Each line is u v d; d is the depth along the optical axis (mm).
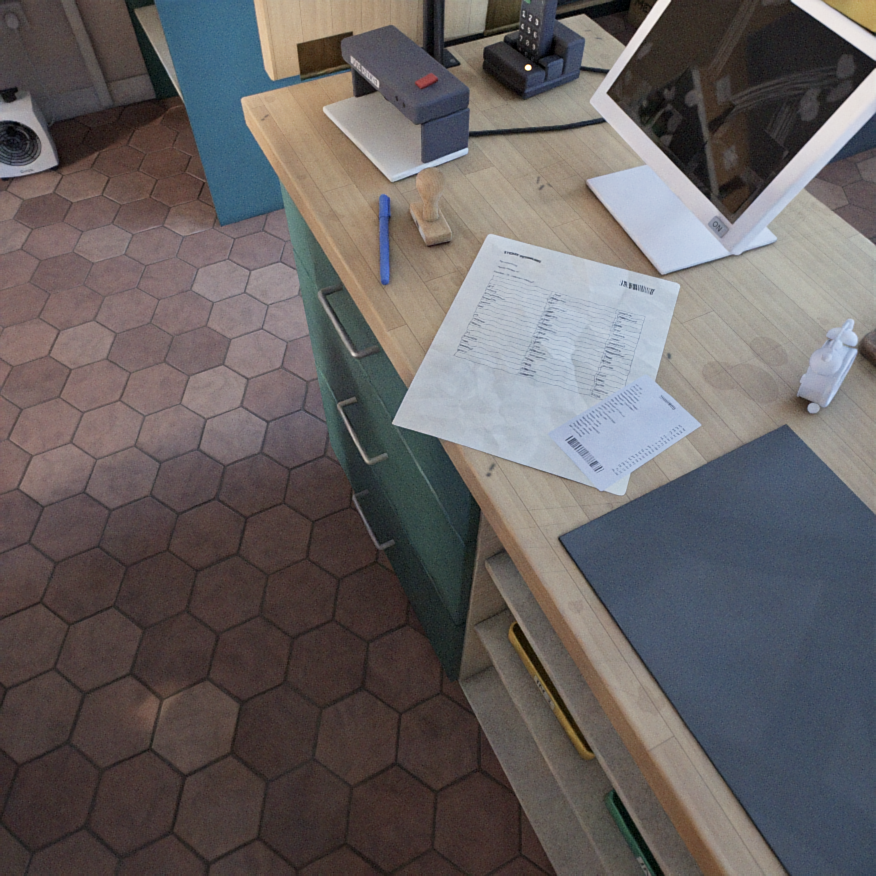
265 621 1517
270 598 1546
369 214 820
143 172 2396
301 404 1848
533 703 1043
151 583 1562
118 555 1599
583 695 818
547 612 581
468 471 636
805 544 585
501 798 1331
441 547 978
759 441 643
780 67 652
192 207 2292
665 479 622
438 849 1282
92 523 1643
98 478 1711
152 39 2268
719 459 631
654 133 754
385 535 1394
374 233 801
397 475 1070
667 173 741
